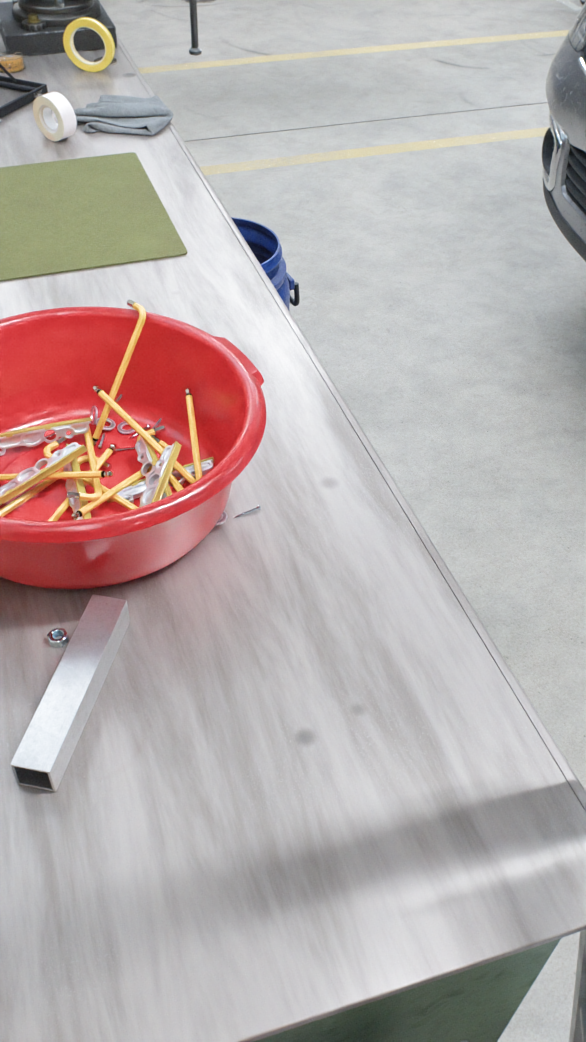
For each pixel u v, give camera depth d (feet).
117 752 2.830
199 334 3.607
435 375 8.974
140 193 5.389
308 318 9.631
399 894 2.536
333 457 3.803
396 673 3.054
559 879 2.571
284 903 2.513
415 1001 2.747
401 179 11.941
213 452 3.750
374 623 3.199
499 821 2.691
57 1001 2.327
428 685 3.022
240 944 2.435
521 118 13.422
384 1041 2.970
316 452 3.823
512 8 17.050
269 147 12.553
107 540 3.006
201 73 14.435
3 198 5.321
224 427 3.637
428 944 2.442
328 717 2.931
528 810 2.717
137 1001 2.330
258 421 3.253
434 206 11.433
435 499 7.756
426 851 2.624
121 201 5.316
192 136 12.764
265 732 2.889
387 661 3.087
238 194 11.564
